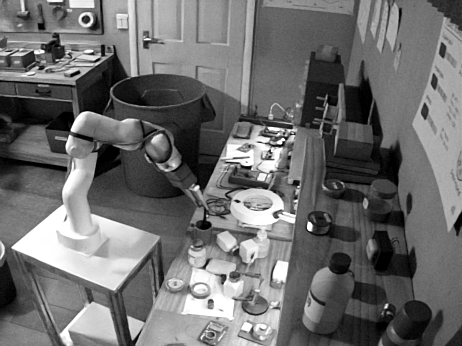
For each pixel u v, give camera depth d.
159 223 2.927
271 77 3.198
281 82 3.205
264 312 1.359
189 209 3.071
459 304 0.575
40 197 3.103
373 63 1.838
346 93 2.189
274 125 2.460
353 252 0.898
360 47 2.419
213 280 1.478
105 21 3.172
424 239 0.806
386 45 1.548
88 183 1.482
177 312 1.353
